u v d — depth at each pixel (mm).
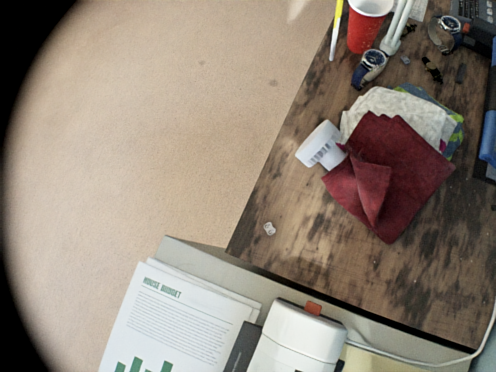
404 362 408
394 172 431
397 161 420
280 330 356
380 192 394
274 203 449
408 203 430
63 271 1131
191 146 1272
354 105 478
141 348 406
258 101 1328
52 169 1250
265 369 344
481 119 487
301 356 345
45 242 1162
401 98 434
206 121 1303
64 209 1200
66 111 1330
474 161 467
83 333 1068
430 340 437
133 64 1393
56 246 1158
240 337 387
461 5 516
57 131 1302
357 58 517
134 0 1523
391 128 406
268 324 368
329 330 352
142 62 1395
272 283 438
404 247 432
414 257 428
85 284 1119
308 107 490
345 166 415
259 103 1326
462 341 396
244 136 1284
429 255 428
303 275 422
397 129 403
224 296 428
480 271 422
